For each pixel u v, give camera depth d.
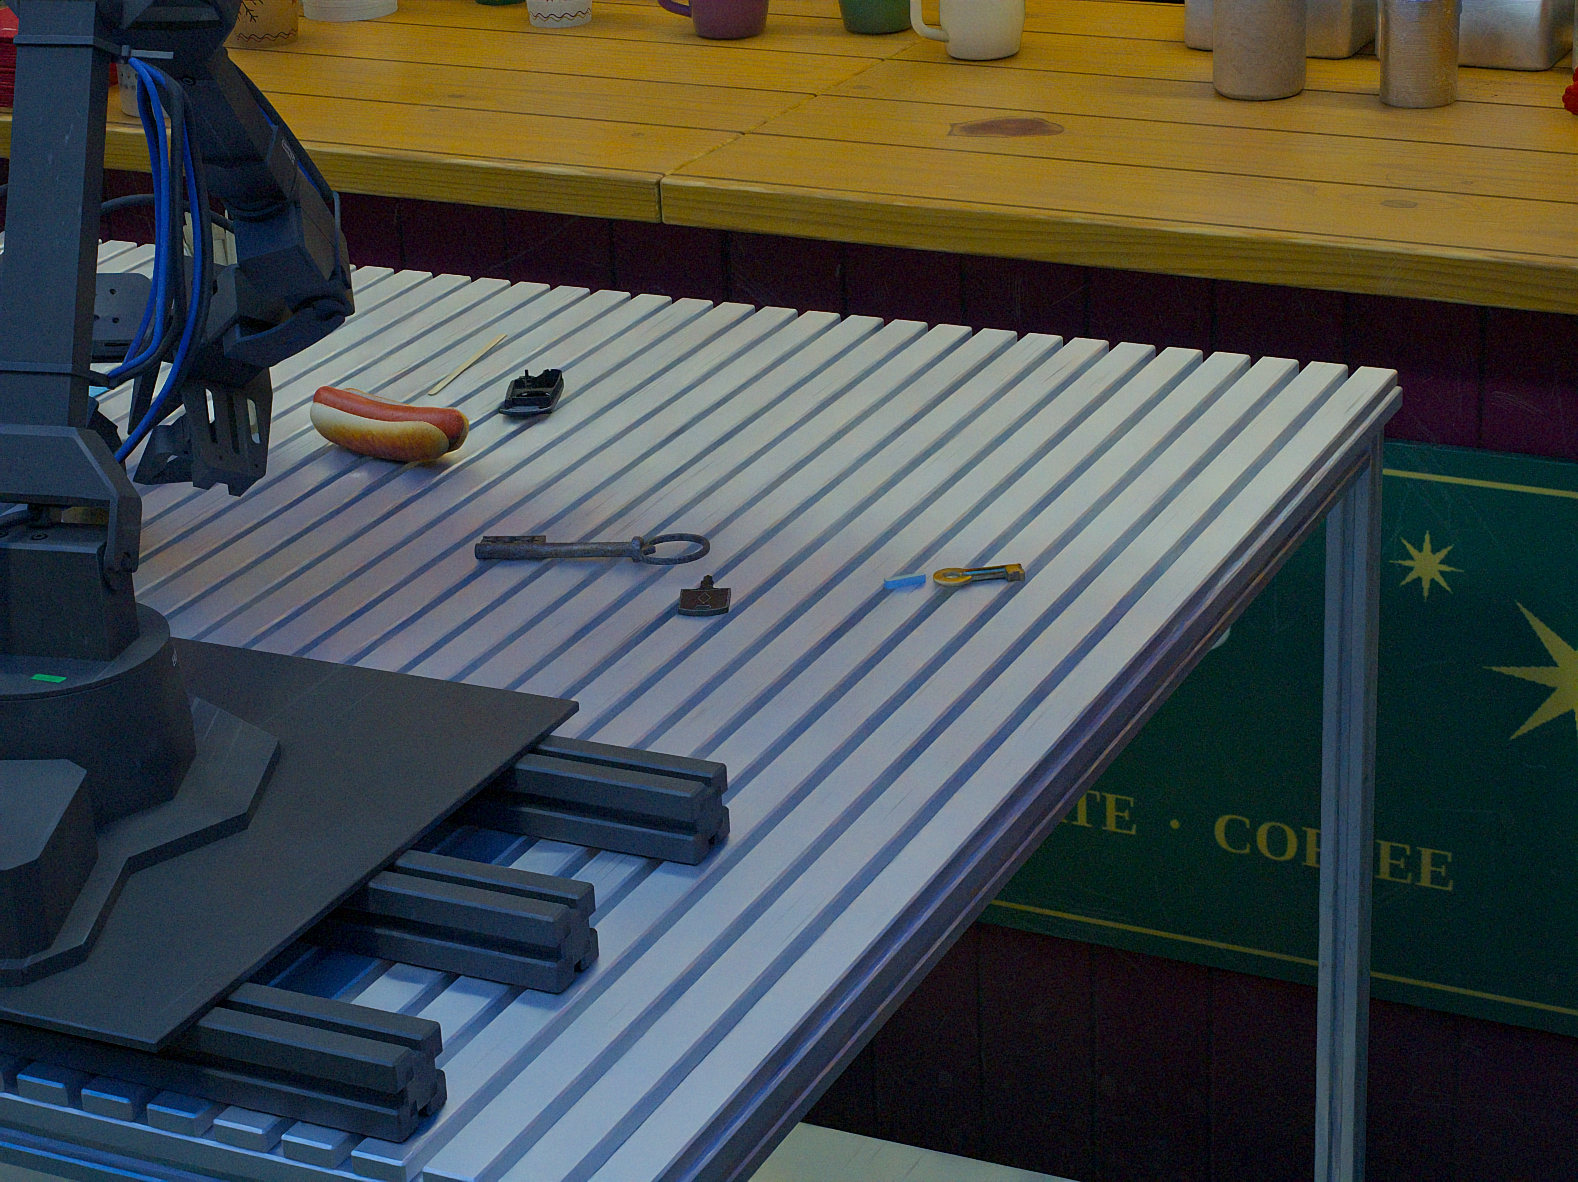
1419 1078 2.861
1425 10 2.821
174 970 1.500
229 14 1.695
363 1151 1.439
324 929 1.606
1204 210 2.596
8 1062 1.524
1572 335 2.562
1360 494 2.337
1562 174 2.647
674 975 1.572
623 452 2.247
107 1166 1.525
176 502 2.198
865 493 2.155
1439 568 2.668
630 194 2.772
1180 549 2.059
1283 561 2.161
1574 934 2.730
